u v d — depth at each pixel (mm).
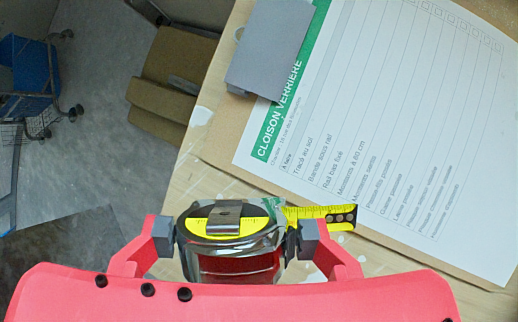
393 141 217
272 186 249
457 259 204
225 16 859
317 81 231
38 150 1431
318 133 234
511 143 182
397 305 101
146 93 1006
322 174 236
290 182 244
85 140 1289
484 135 191
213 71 259
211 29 1029
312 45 230
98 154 1267
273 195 252
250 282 139
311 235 146
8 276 647
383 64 214
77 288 100
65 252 922
